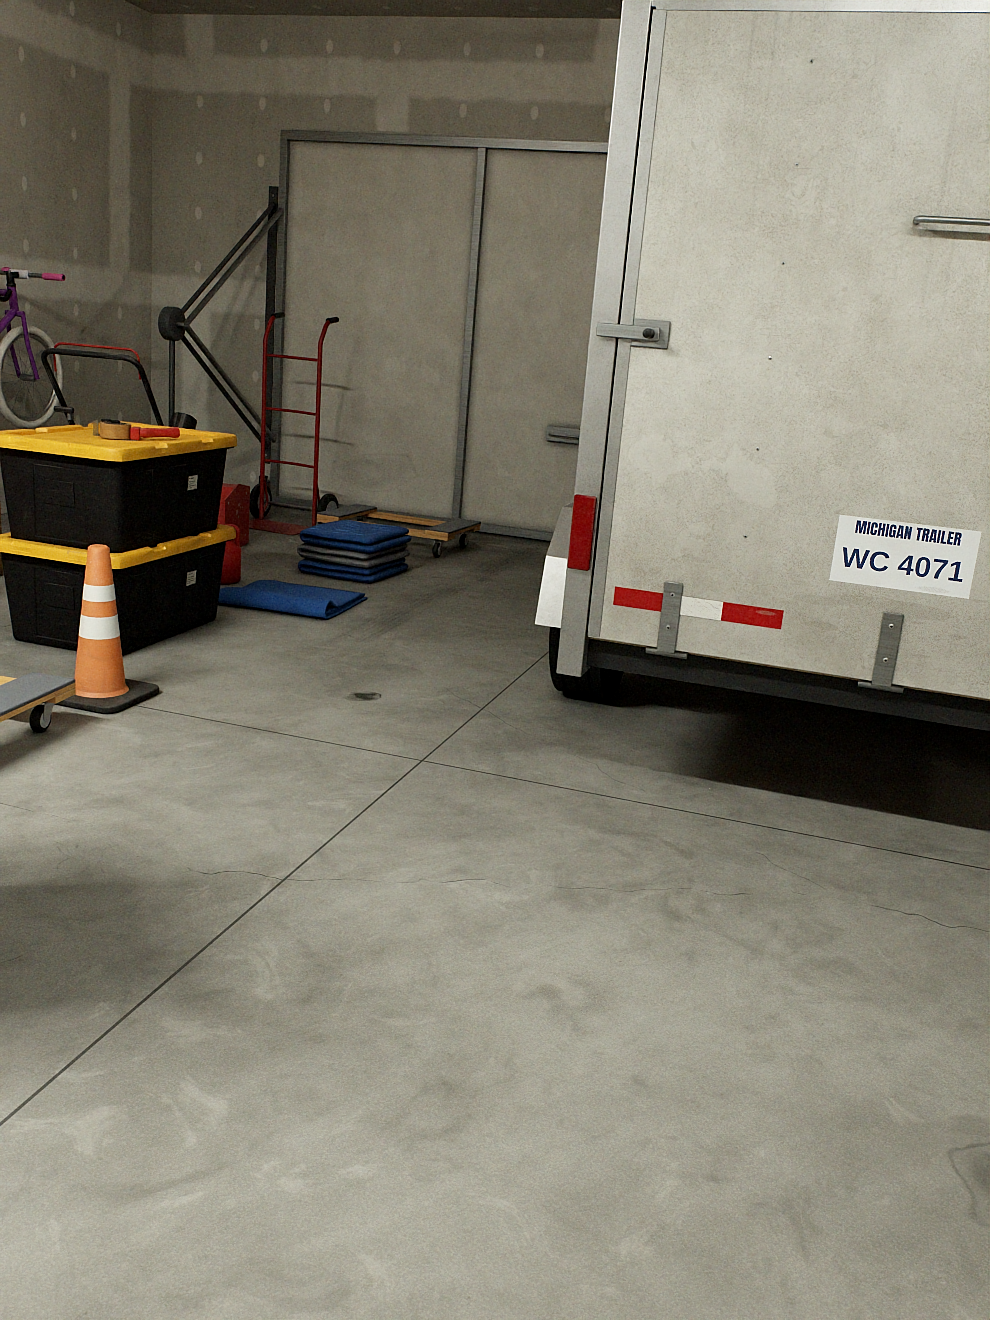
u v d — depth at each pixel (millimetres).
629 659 2927
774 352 2616
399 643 4434
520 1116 1823
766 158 2530
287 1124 1761
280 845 2677
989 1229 1668
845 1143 1824
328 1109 1802
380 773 3151
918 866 2854
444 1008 2093
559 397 6641
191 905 2376
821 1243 1615
